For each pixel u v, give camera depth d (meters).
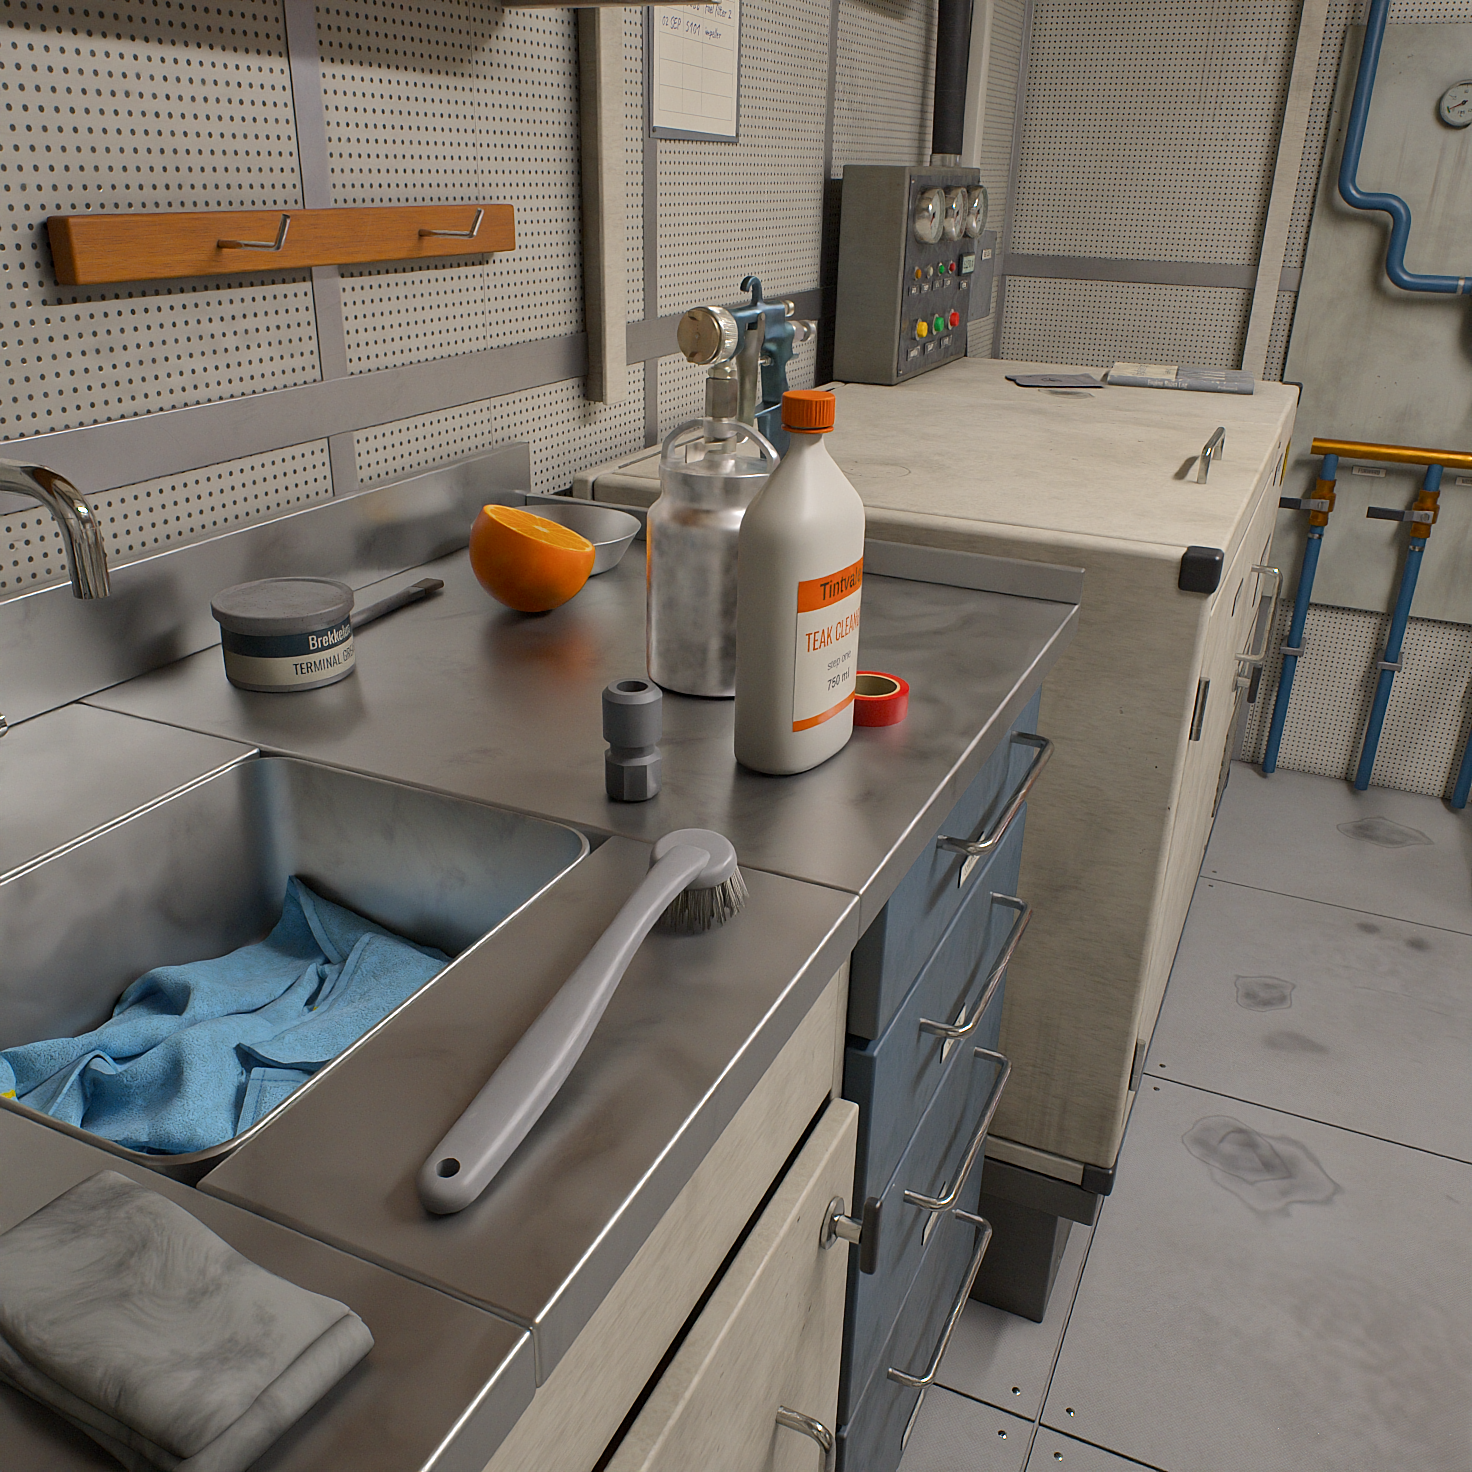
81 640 0.867
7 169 0.778
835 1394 0.919
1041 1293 1.516
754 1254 0.709
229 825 0.794
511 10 1.175
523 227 1.252
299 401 1.023
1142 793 1.217
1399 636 2.702
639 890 0.589
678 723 0.861
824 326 1.991
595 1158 0.485
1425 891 2.486
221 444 0.960
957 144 2.176
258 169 0.949
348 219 1.007
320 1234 0.448
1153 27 2.576
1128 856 1.245
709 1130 0.525
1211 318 2.718
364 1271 0.433
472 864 0.766
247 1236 0.446
